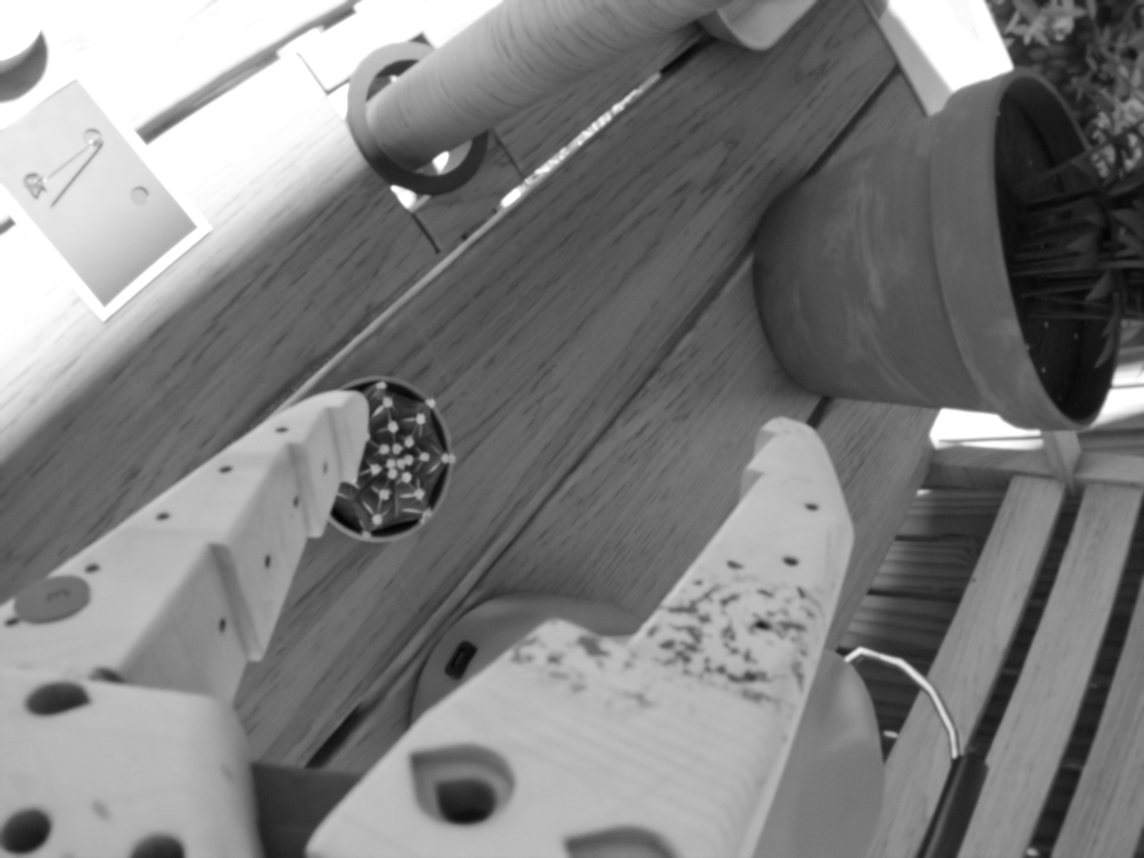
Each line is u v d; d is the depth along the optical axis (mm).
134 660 68
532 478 392
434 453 293
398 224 357
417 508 290
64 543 271
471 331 376
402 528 297
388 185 355
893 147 425
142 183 290
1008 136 422
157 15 295
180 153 301
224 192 311
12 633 69
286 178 327
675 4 239
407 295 373
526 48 279
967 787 219
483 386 378
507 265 389
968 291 368
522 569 387
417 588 353
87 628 71
